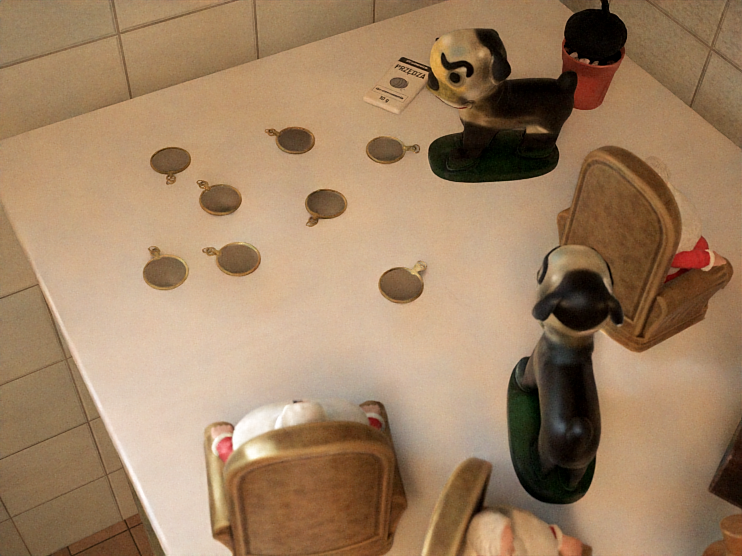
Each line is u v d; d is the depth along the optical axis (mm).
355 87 1024
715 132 993
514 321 819
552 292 657
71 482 1466
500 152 933
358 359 788
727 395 775
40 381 1274
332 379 774
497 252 872
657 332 786
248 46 1075
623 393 773
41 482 1427
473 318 820
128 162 936
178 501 699
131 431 736
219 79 1026
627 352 801
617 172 712
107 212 890
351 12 1119
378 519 630
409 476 718
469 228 891
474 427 748
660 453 737
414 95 1009
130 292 828
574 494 700
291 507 586
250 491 570
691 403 769
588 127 992
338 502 592
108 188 911
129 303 820
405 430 744
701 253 754
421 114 998
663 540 689
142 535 1600
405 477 717
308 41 1115
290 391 765
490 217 901
